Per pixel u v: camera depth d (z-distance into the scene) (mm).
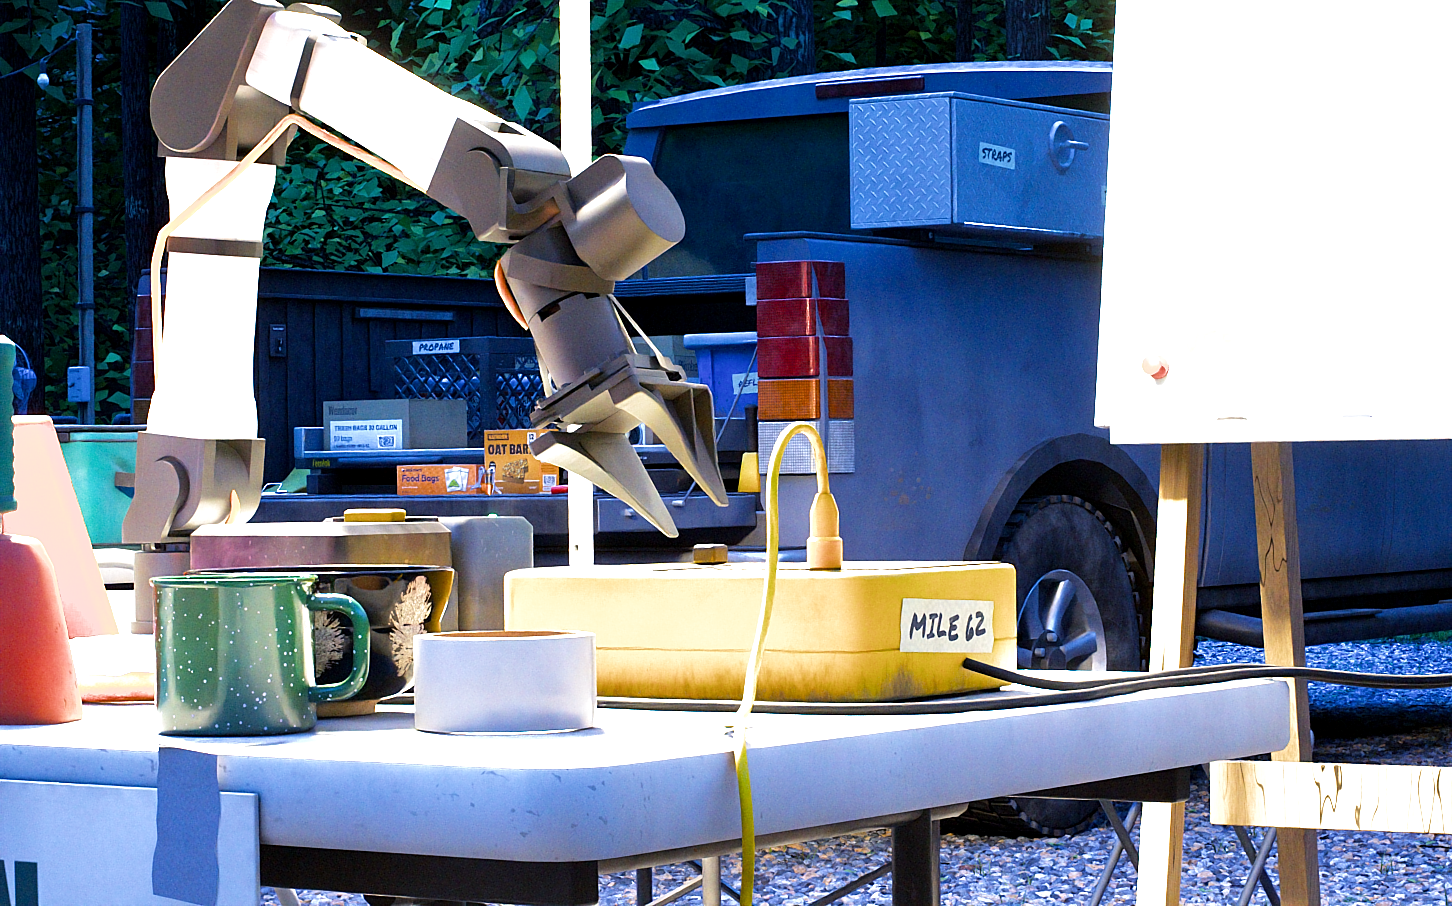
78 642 2192
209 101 2550
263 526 2243
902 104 8197
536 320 2427
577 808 1696
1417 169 4376
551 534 7552
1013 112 8335
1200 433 4403
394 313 9462
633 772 1719
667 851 2063
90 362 12677
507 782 1702
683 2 21619
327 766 1763
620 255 2402
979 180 8207
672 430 2402
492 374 8890
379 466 8638
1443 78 4371
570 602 2147
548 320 2420
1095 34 21400
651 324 9900
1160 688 2195
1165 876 4457
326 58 2522
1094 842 8575
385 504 7793
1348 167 4427
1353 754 11000
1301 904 4691
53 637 2013
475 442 8904
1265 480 4643
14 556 2008
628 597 2125
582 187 2418
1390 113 4405
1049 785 2044
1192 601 4517
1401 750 11119
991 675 2133
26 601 2004
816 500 2084
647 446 8284
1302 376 4426
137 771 1832
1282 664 4663
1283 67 4494
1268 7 4516
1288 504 4647
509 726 1884
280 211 31093
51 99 44638
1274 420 4349
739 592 2085
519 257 2430
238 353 2595
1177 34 4583
